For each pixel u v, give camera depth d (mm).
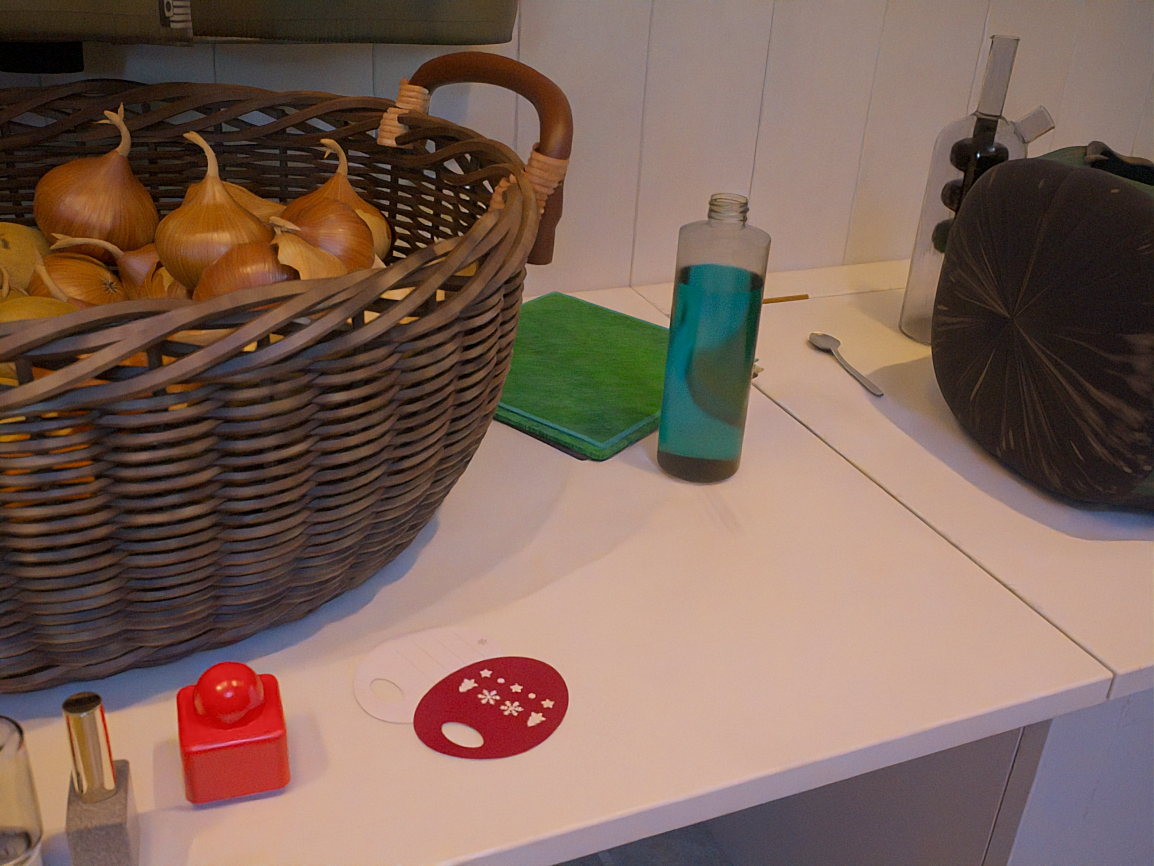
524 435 891
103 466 507
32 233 813
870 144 1226
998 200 833
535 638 673
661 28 1075
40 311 643
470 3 913
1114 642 703
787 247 1243
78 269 779
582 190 1118
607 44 1062
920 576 753
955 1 1188
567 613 696
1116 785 815
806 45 1142
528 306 1096
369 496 609
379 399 573
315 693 621
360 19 890
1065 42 1266
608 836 562
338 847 531
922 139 1250
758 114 1157
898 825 896
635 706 627
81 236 791
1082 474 797
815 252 1261
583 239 1142
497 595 708
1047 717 668
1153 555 792
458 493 810
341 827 541
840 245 1270
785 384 1001
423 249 566
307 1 860
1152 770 825
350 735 595
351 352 578
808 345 1079
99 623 559
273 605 624
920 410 971
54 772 561
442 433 629
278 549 584
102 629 566
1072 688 665
